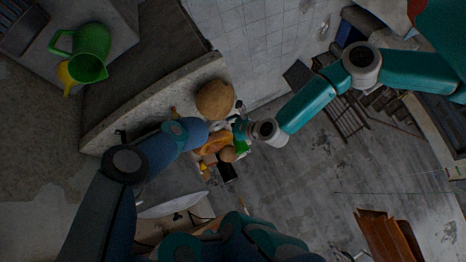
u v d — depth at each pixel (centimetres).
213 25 111.0
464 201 90.1
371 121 228.5
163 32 52.1
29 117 25.4
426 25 12.9
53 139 32.3
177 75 41.1
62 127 37.1
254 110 271.8
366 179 203.1
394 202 180.0
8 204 14.4
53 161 30.0
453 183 105.0
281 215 212.8
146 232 53.7
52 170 28.7
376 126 224.1
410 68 20.9
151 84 43.4
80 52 23.6
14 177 17.5
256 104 260.4
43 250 17.0
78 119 45.5
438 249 126.9
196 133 7.6
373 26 120.1
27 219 17.0
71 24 27.0
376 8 95.9
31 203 19.4
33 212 19.0
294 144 242.2
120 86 46.7
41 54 26.6
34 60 26.0
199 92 43.7
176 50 46.4
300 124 39.5
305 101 36.0
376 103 223.7
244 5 104.7
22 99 23.8
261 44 150.3
